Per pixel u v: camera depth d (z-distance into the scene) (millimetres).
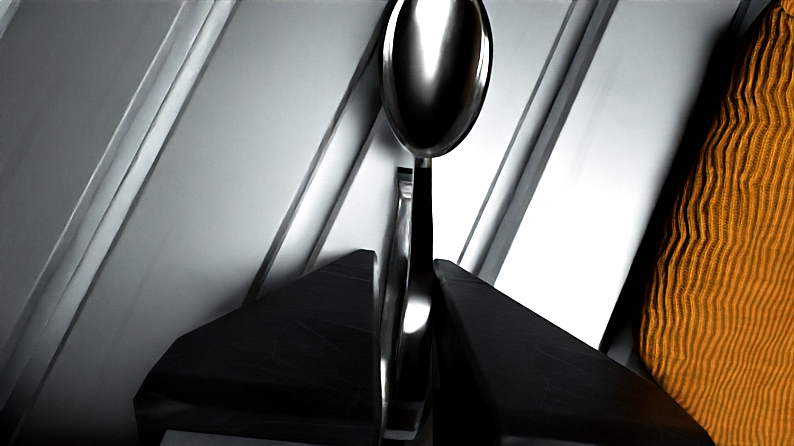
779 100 112
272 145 116
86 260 121
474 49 111
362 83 131
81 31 111
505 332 78
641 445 55
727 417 121
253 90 116
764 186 112
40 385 108
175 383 53
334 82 118
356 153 130
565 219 124
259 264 114
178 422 52
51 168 109
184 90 125
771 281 113
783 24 113
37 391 108
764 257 112
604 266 124
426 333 92
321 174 129
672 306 114
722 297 113
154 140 124
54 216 109
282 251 127
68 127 110
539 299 122
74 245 113
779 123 112
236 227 114
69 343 108
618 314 137
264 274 116
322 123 117
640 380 68
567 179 124
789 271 114
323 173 129
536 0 125
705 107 143
